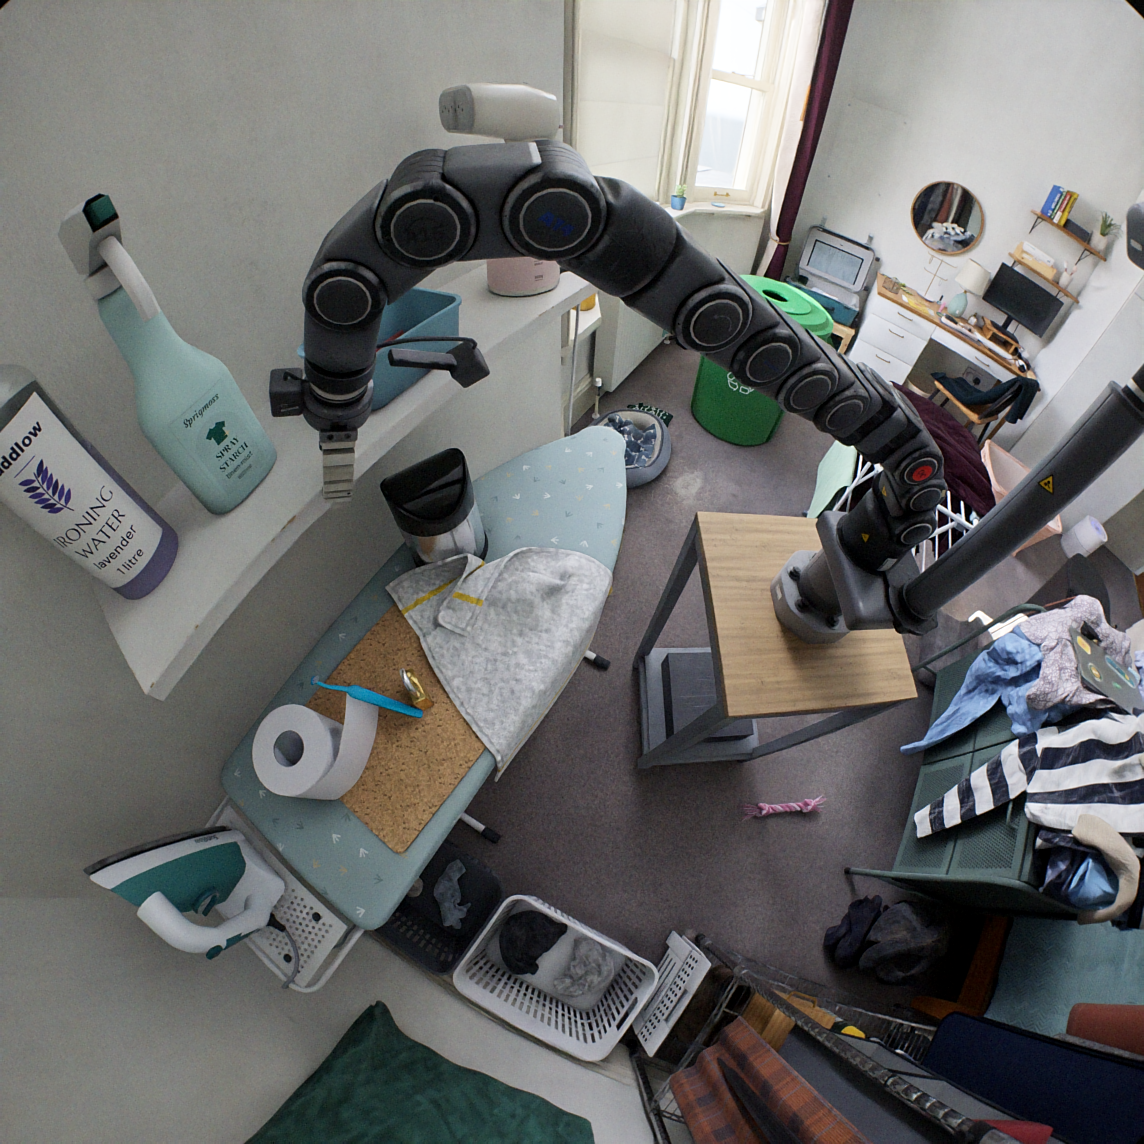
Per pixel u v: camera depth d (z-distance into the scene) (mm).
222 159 205
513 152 134
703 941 976
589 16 671
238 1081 239
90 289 141
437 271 512
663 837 1216
